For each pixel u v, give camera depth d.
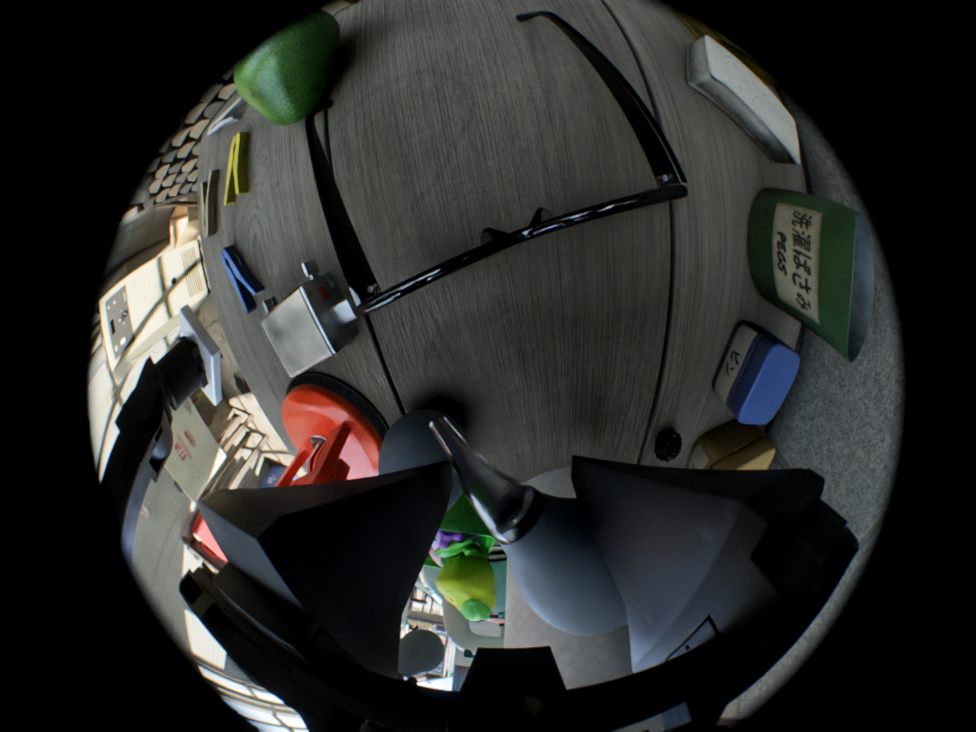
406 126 0.081
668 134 0.071
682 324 0.133
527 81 0.065
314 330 0.115
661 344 0.142
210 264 0.107
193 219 0.423
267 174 0.080
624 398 0.165
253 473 1.497
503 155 0.092
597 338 0.143
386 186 0.100
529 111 0.077
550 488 0.194
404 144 0.087
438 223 0.113
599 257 0.118
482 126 0.083
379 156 0.090
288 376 0.169
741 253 0.099
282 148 0.072
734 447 0.152
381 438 0.184
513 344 0.149
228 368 1.148
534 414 0.176
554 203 0.105
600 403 0.169
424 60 0.054
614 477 0.060
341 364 0.161
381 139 0.084
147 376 0.062
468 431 0.187
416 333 0.147
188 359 0.124
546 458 0.200
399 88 0.065
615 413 0.173
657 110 0.063
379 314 0.141
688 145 0.071
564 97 0.070
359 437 0.170
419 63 0.055
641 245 0.111
